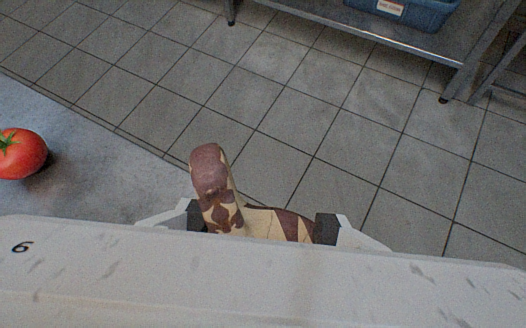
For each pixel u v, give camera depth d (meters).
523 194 1.257
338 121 1.462
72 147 0.379
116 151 0.373
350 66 1.618
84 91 1.625
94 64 1.714
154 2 1.941
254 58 1.677
